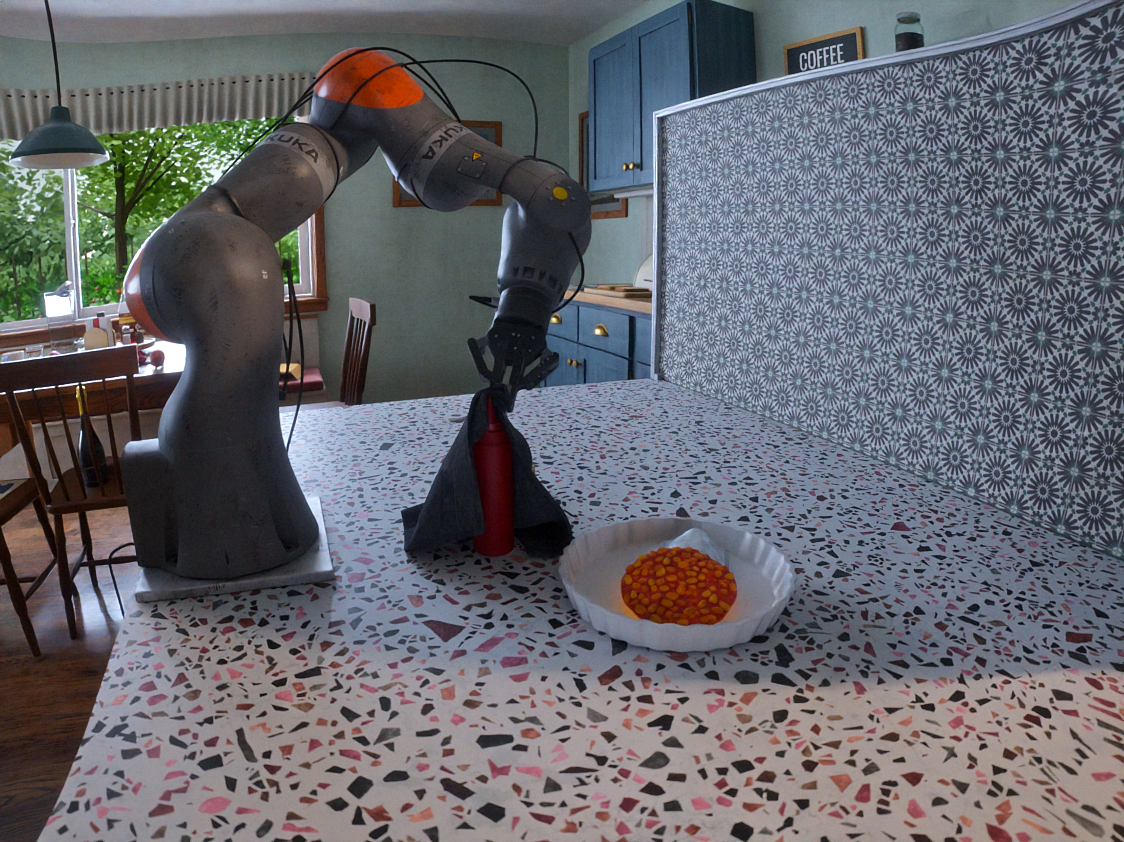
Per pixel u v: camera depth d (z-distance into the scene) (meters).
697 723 0.528
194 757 0.454
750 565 0.800
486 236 3.877
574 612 0.716
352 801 0.433
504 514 0.837
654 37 2.385
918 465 1.111
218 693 0.543
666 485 1.101
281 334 0.768
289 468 0.833
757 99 1.382
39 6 2.254
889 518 0.937
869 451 1.229
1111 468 0.738
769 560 0.776
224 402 0.716
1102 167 0.696
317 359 3.637
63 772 1.150
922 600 0.696
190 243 0.661
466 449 0.793
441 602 0.735
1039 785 0.396
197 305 0.668
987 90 0.832
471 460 0.785
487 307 3.993
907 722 0.494
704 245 1.676
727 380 1.657
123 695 0.516
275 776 0.449
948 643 0.603
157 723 0.487
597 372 2.665
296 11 2.764
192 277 0.660
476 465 0.819
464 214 3.789
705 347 1.731
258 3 2.567
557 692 0.578
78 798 0.390
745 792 0.441
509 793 0.452
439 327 3.905
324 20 2.964
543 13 3.114
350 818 0.415
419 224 3.700
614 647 0.648
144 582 0.706
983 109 0.849
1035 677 0.520
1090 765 0.409
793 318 1.399
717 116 1.533
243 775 0.444
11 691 1.382
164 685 0.542
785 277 1.405
